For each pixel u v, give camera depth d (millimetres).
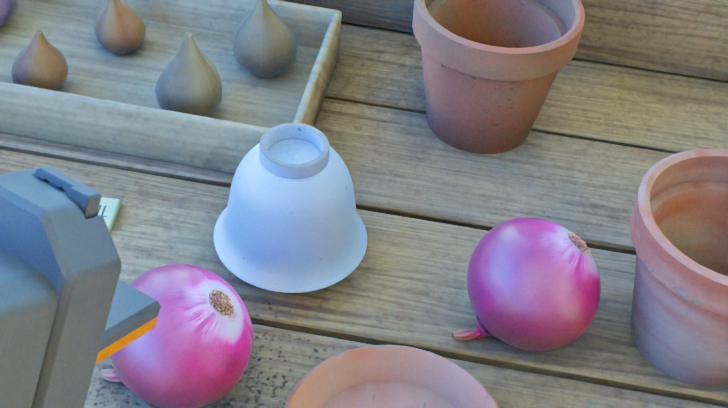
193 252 661
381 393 585
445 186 720
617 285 665
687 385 611
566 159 749
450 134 743
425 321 633
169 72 713
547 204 714
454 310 641
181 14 815
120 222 675
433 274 661
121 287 406
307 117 715
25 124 719
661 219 615
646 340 614
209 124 690
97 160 718
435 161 738
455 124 732
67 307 317
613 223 705
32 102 705
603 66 833
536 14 748
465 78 696
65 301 317
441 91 720
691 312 567
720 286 538
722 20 792
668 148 768
